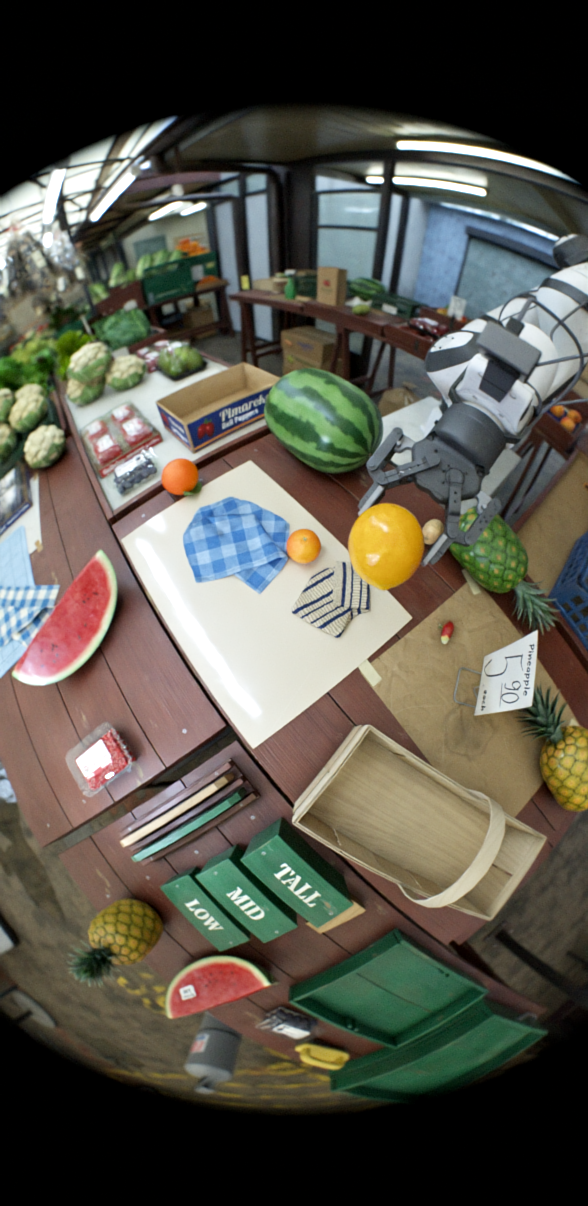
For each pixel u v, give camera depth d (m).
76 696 0.505
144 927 0.296
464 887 0.193
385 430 0.741
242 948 0.347
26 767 0.436
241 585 0.526
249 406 0.675
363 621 0.502
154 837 0.412
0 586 0.596
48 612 0.567
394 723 0.442
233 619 0.503
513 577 0.442
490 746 0.420
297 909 0.318
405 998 0.258
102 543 0.640
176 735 0.487
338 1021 0.220
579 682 0.452
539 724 0.385
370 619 0.503
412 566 0.272
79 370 0.659
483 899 0.272
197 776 0.496
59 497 0.712
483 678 0.428
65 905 0.807
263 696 0.457
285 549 0.541
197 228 3.033
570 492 0.687
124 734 0.483
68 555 0.630
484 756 0.415
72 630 0.484
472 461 0.251
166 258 1.517
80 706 0.498
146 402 0.818
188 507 0.594
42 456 0.699
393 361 1.724
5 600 0.579
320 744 0.432
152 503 0.604
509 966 0.617
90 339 1.184
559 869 0.880
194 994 0.230
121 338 0.899
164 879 0.407
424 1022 0.197
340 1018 0.232
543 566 0.576
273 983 0.250
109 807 0.441
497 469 0.704
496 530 0.439
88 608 0.501
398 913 0.380
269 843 0.364
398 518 0.257
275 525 0.568
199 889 0.369
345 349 1.456
